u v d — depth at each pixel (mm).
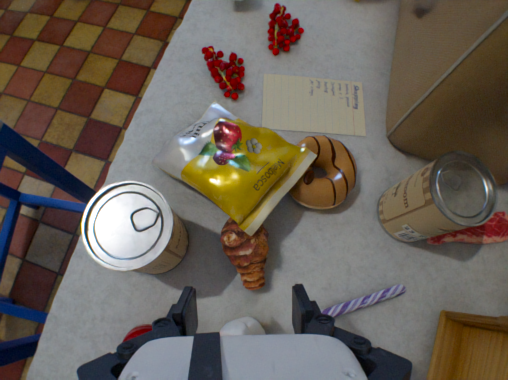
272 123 395
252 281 322
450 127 317
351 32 440
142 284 343
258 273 323
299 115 400
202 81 406
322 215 372
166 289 343
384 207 357
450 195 272
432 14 299
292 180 328
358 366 115
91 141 1200
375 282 357
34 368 315
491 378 284
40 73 1264
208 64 385
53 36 1313
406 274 361
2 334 1016
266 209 309
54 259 1089
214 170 306
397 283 358
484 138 315
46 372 315
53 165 597
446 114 302
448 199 271
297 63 420
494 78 238
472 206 270
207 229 361
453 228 279
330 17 444
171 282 345
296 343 131
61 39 1310
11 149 469
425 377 334
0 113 1213
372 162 392
